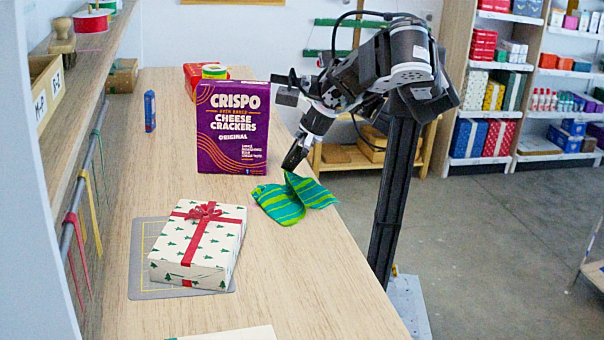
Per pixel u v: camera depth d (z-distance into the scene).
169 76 1.781
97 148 1.187
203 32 2.738
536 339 1.868
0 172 0.335
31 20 0.888
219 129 1.056
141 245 0.842
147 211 0.947
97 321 0.666
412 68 0.659
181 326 0.679
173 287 0.751
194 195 1.018
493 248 2.482
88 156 0.727
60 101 0.635
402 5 2.958
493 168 3.301
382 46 0.717
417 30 0.668
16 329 0.404
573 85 3.560
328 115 0.884
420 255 2.394
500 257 2.410
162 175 1.086
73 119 0.579
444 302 2.079
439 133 3.190
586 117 3.306
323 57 1.258
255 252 0.858
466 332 1.909
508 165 3.314
